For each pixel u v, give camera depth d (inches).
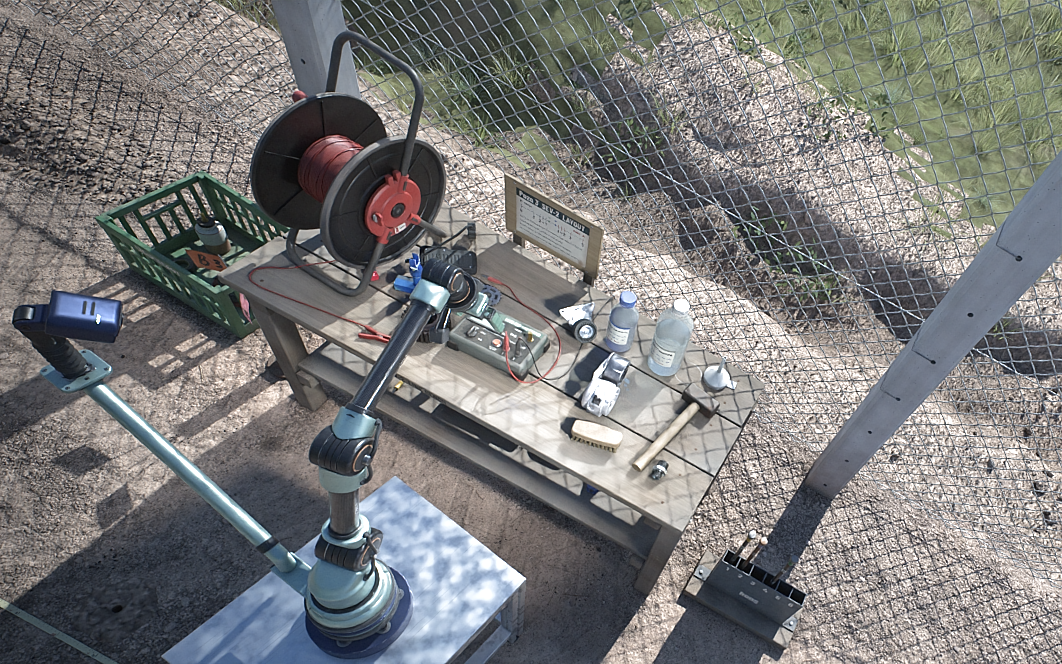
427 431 73.84
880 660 85.61
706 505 89.79
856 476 99.68
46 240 83.03
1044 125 170.04
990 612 94.19
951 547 98.01
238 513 46.12
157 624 66.30
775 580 76.03
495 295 68.60
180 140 95.98
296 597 53.80
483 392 62.46
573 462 61.38
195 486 45.08
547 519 82.43
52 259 82.02
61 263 82.07
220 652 50.66
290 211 60.30
